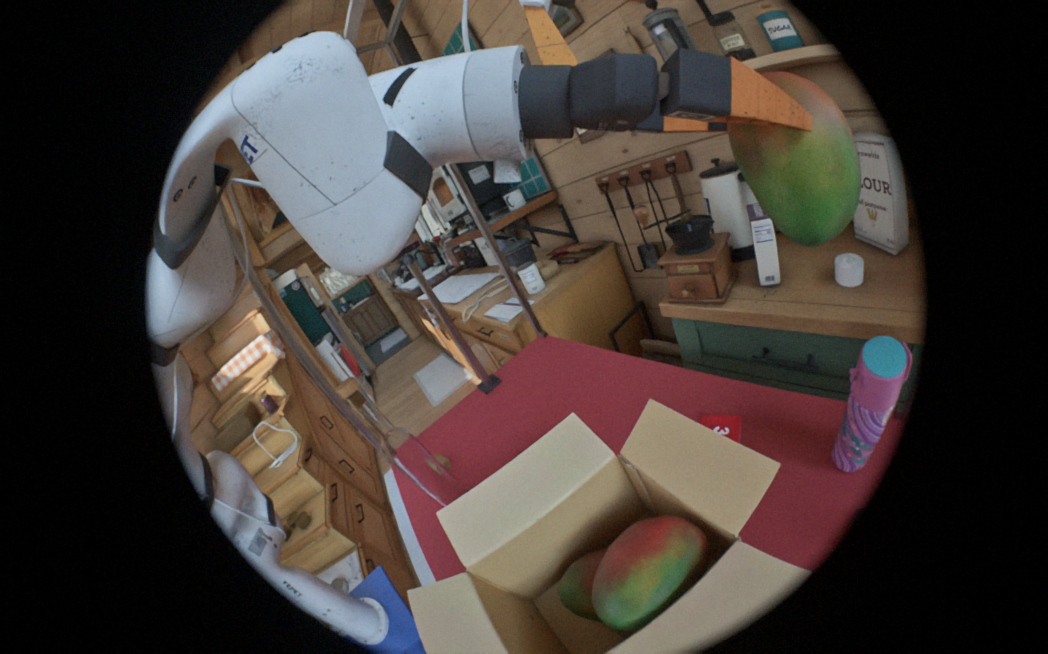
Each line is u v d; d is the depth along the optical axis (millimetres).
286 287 2825
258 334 1609
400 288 3171
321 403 1822
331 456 1386
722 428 343
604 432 512
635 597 148
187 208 91
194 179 84
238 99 62
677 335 682
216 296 138
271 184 101
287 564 690
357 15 429
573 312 1186
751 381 569
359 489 1374
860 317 308
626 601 149
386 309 5601
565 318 1165
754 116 93
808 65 388
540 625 220
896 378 139
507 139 157
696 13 511
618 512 311
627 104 111
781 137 122
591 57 833
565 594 225
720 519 174
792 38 298
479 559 229
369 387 3276
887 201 299
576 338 1204
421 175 165
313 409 1605
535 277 1137
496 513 265
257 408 1245
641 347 1457
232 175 2148
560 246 1613
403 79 143
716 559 226
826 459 250
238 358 1331
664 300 653
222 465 232
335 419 1870
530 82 145
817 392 435
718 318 542
